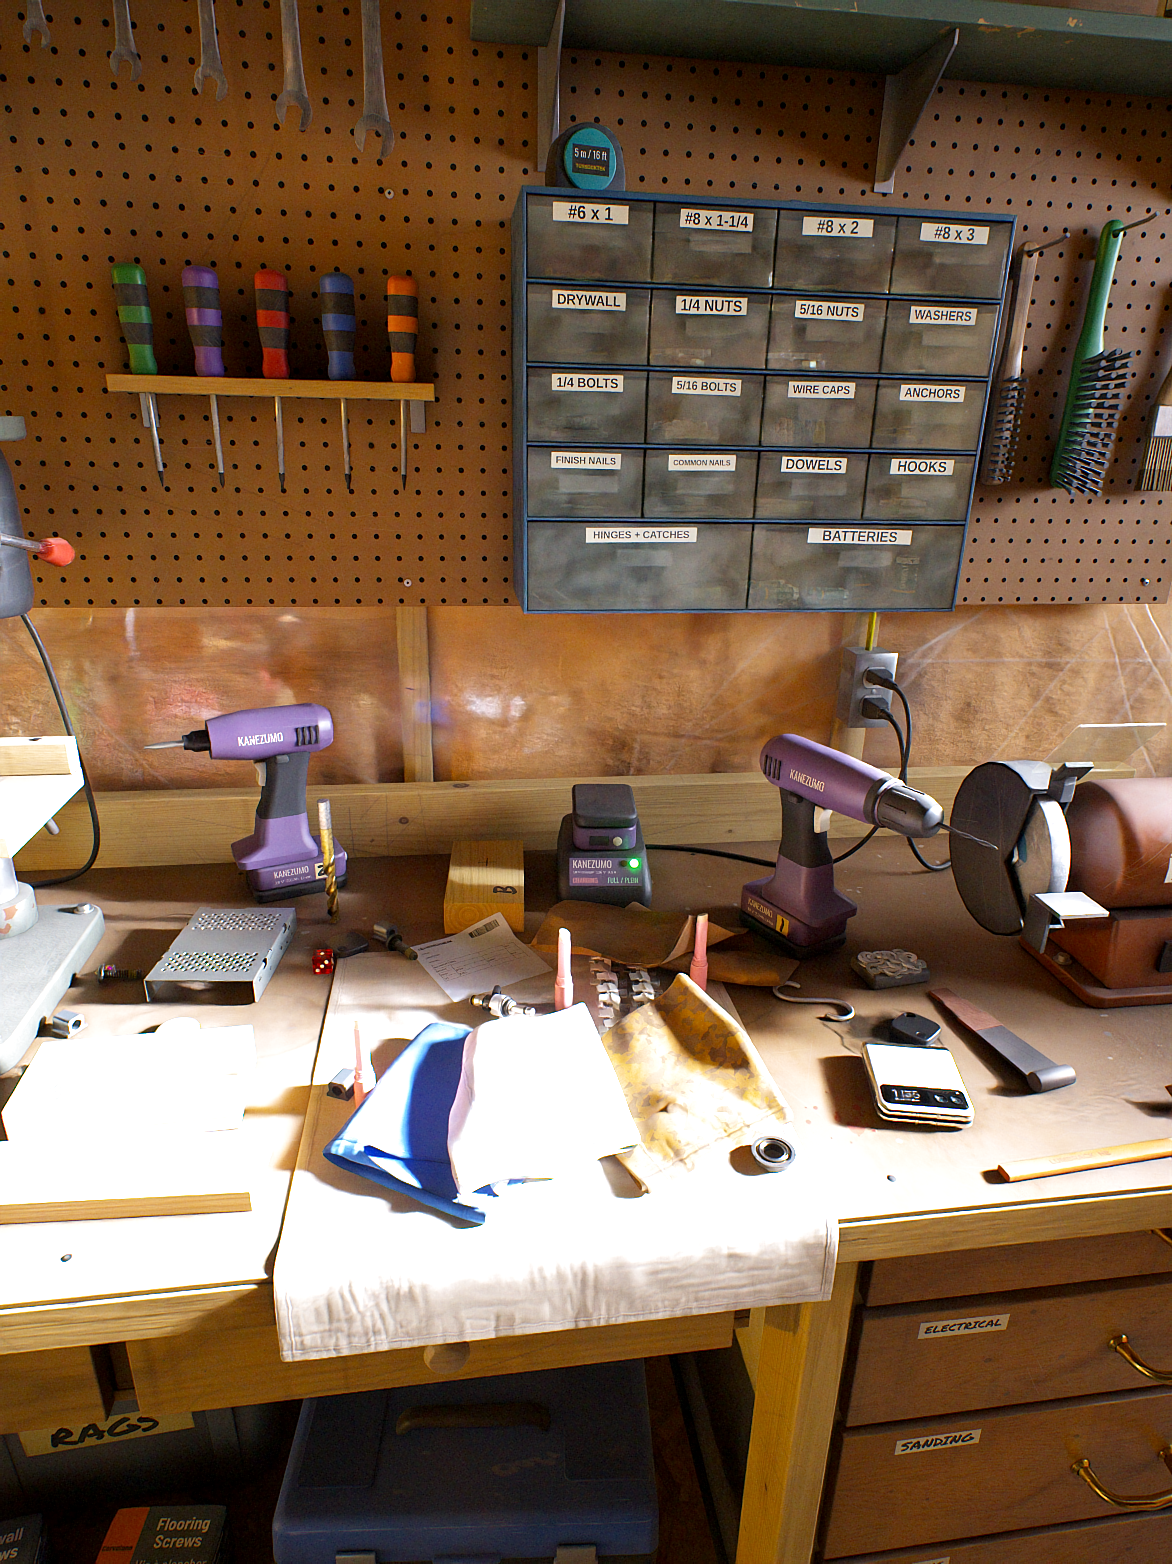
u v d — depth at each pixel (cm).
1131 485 123.1
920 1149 75.6
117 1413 106.8
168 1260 64.0
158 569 109.5
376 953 101.3
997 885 94.3
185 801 117.8
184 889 114.2
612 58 98.2
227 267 99.9
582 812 111.1
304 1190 70.0
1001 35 91.5
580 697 128.1
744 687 130.2
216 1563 101.6
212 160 96.4
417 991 94.8
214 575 110.6
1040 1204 71.2
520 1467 100.5
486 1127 72.5
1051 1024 92.1
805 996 95.6
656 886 117.8
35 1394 68.6
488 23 91.5
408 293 98.0
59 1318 61.4
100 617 117.4
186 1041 80.4
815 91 102.0
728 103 101.2
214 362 97.8
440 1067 81.8
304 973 97.5
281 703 123.1
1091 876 93.2
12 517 94.3
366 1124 74.0
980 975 100.1
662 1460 119.0
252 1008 91.6
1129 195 110.4
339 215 99.7
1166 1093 82.7
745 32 92.2
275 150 96.8
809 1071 84.5
